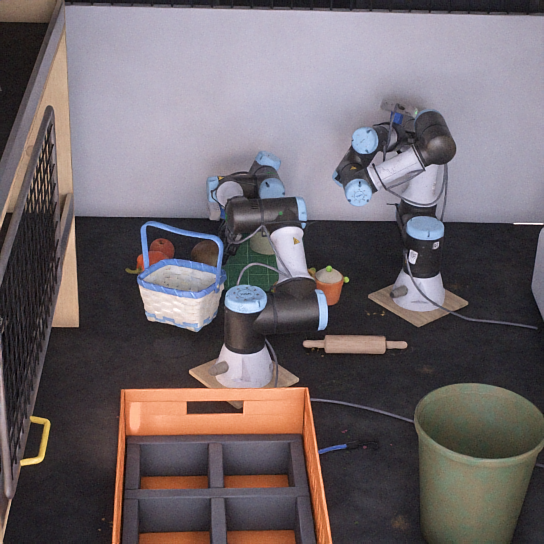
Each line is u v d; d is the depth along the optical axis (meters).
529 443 2.430
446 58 3.380
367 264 3.394
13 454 2.016
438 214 3.603
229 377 2.856
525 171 3.547
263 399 2.549
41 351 2.327
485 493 2.321
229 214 2.922
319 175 3.533
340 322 3.141
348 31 3.336
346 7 5.311
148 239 3.472
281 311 2.811
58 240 2.535
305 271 2.880
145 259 3.096
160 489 2.424
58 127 2.830
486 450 2.516
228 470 2.591
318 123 3.459
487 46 3.368
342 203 3.577
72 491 2.561
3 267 1.873
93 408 2.803
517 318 3.185
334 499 2.567
